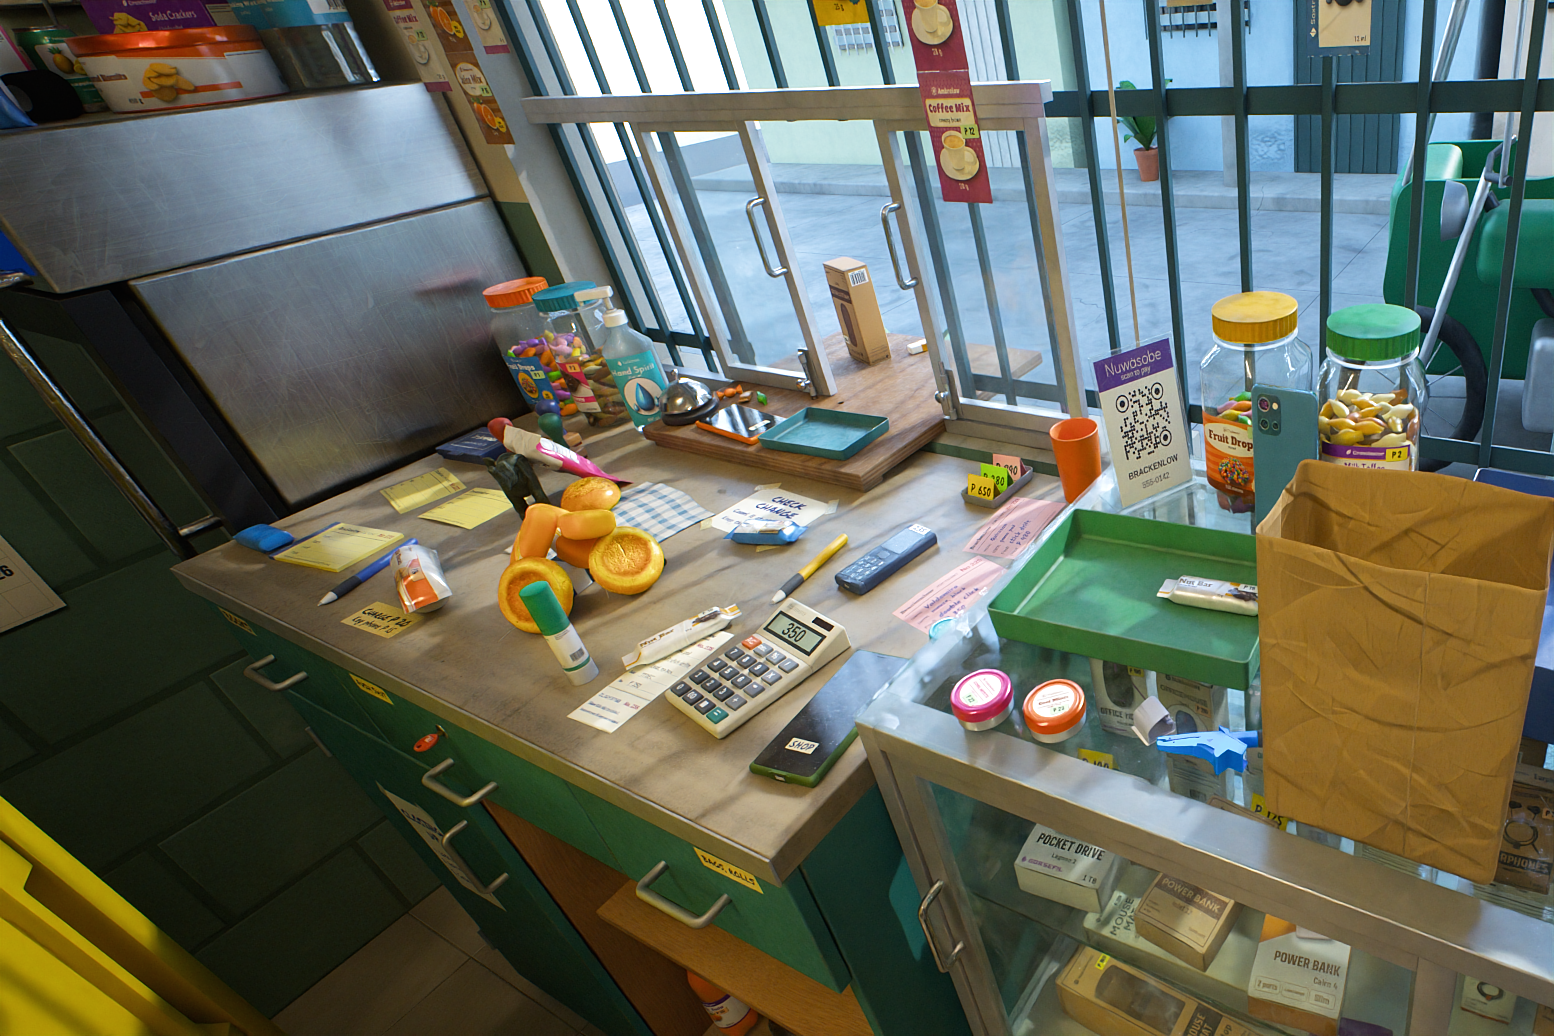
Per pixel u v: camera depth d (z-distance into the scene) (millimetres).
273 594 1036
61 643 1360
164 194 1069
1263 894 560
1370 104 829
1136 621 758
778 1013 1102
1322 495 533
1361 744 505
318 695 1122
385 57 1336
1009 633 746
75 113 1101
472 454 1288
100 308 1038
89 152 1011
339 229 1221
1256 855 561
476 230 1368
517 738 796
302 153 1174
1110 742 1178
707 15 1114
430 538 1121
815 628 859
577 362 1316
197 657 1500
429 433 1357
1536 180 2867
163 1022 806
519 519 1146
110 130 1022
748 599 952
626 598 971
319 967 1733
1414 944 516
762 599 950
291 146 1163
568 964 1310
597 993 1326
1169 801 603
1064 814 620
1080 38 912
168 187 1071
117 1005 778
